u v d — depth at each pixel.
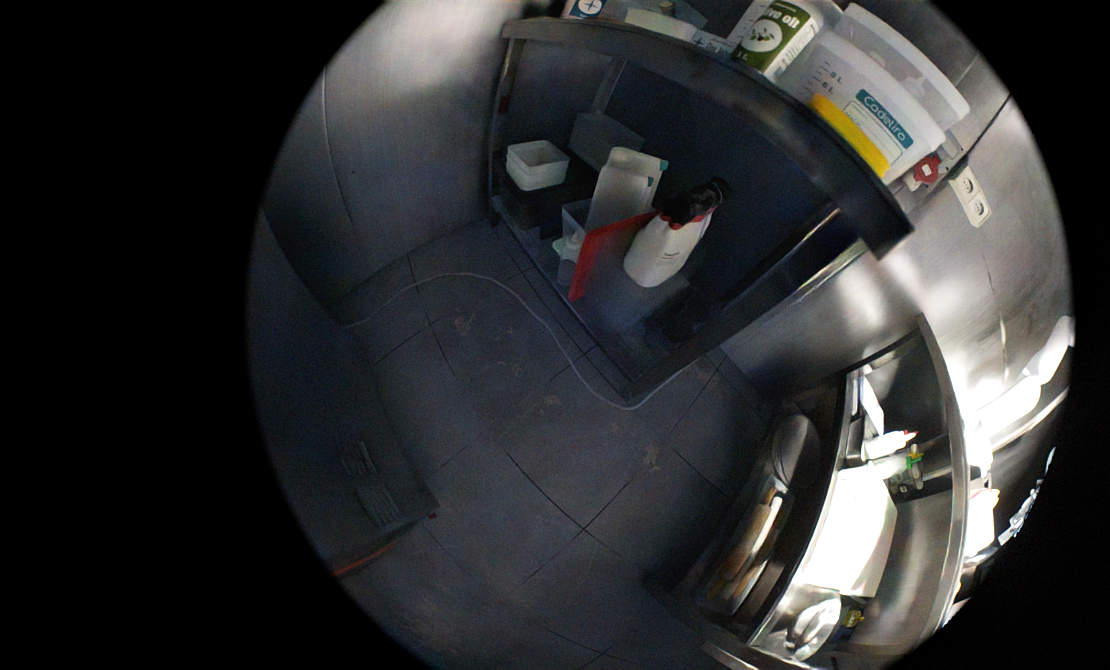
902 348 0.495
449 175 0.556
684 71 0.186
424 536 0.252
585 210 0.829
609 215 0.760
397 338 0.484
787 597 0.204
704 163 0.727
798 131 0.166
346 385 0.187
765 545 0.496
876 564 0.201
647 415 0.801
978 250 0.234
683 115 0.661
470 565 0.282
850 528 0.257
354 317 0.385
